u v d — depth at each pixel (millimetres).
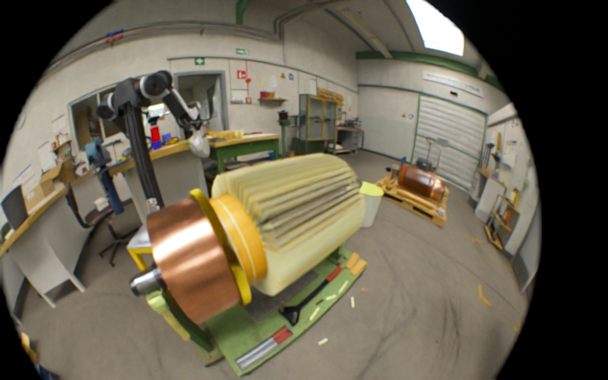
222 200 401
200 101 3787
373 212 1400
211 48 1770
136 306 848
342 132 4604
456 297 678
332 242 470
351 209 484
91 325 621
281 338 639
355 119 4763
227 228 351
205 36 1550
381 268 1069
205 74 2063
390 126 4311
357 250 1252
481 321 406
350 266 981
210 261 299
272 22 1873
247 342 650
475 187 1687
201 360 576
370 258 1165
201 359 580
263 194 358
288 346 710
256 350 599
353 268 959
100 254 1192
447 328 536
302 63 2891
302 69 2938
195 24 1283
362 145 5239
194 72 1905
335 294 839
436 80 2016
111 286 948
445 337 497
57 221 684
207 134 1582
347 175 536
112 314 750
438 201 1615
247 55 2190
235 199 405
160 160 968
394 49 2298
